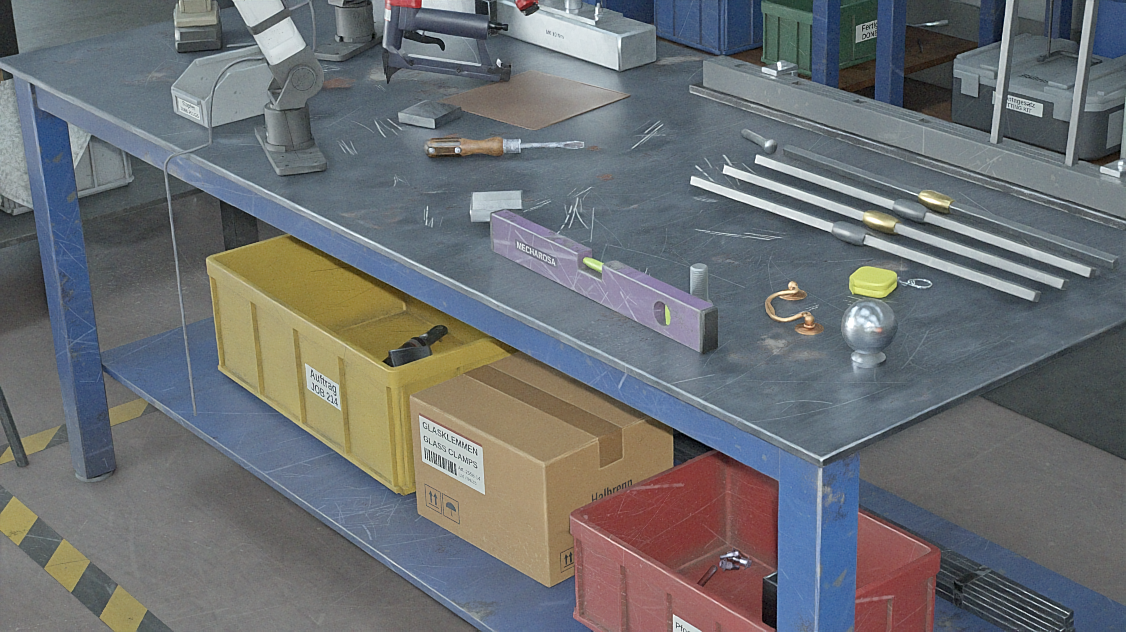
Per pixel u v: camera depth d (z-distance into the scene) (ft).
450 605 9.007
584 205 8.378
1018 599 8.671
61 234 11.016
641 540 8.897
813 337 7.081
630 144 9.080
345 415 10.127
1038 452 11.583
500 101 9.721
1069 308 7.237
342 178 8.790
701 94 9.705
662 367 6.896
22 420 12.420
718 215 8.218
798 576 6.611
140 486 11.573
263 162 9.023
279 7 8.799
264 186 8.729
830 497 6.445
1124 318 7.141
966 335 7.053
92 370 11.406
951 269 7.510
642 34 10.129
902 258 7.726
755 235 7.999
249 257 11.158
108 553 10.879
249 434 10.593
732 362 6.914
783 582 6.683
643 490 8.805
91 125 10.199
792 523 6.556
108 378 12.943
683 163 8.819
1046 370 12.530
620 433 9.094
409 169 8.869
